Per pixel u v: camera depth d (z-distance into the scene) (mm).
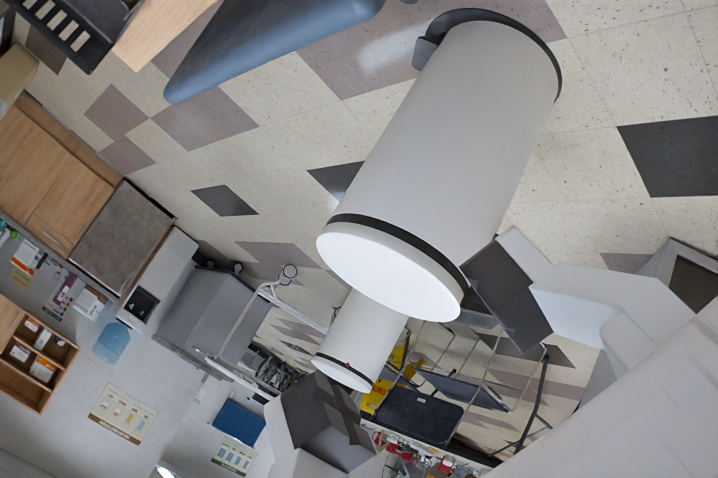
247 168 2896
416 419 2586
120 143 3652
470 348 3667
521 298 100
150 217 4446
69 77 3055
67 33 2528
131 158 3821
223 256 4957
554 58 1285
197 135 2846
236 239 4226
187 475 8750
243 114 2387
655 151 1365
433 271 1032
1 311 3896
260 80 2074
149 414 5030
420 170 1093
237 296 4724
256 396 9641
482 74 1193
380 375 3593
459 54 1242
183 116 2723
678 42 1050
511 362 3501
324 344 2766
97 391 4707
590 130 1440
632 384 68
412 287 1102
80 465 4561
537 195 1832
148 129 3136
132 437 4909
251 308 4811
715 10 934
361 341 2703
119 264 4282
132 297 4715
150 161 3649
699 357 63
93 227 4138
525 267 101
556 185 1730
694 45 1032
